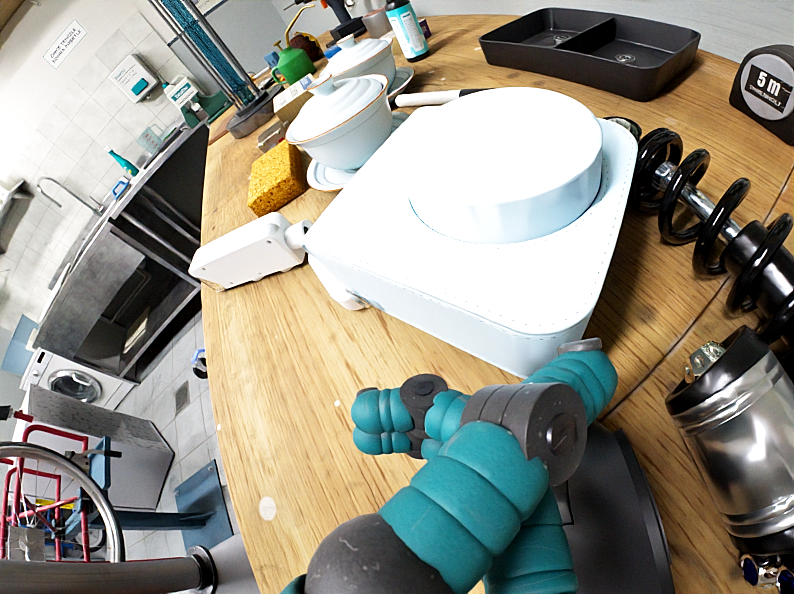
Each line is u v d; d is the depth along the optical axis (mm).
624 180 87
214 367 237
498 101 105
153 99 1292
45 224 1285
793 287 67
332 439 165
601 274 77
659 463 96
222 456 190
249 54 1422
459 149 97
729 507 59
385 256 110
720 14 141
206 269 243
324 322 208
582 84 225
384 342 181
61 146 1103
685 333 116
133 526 809
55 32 698
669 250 134
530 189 79
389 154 144
